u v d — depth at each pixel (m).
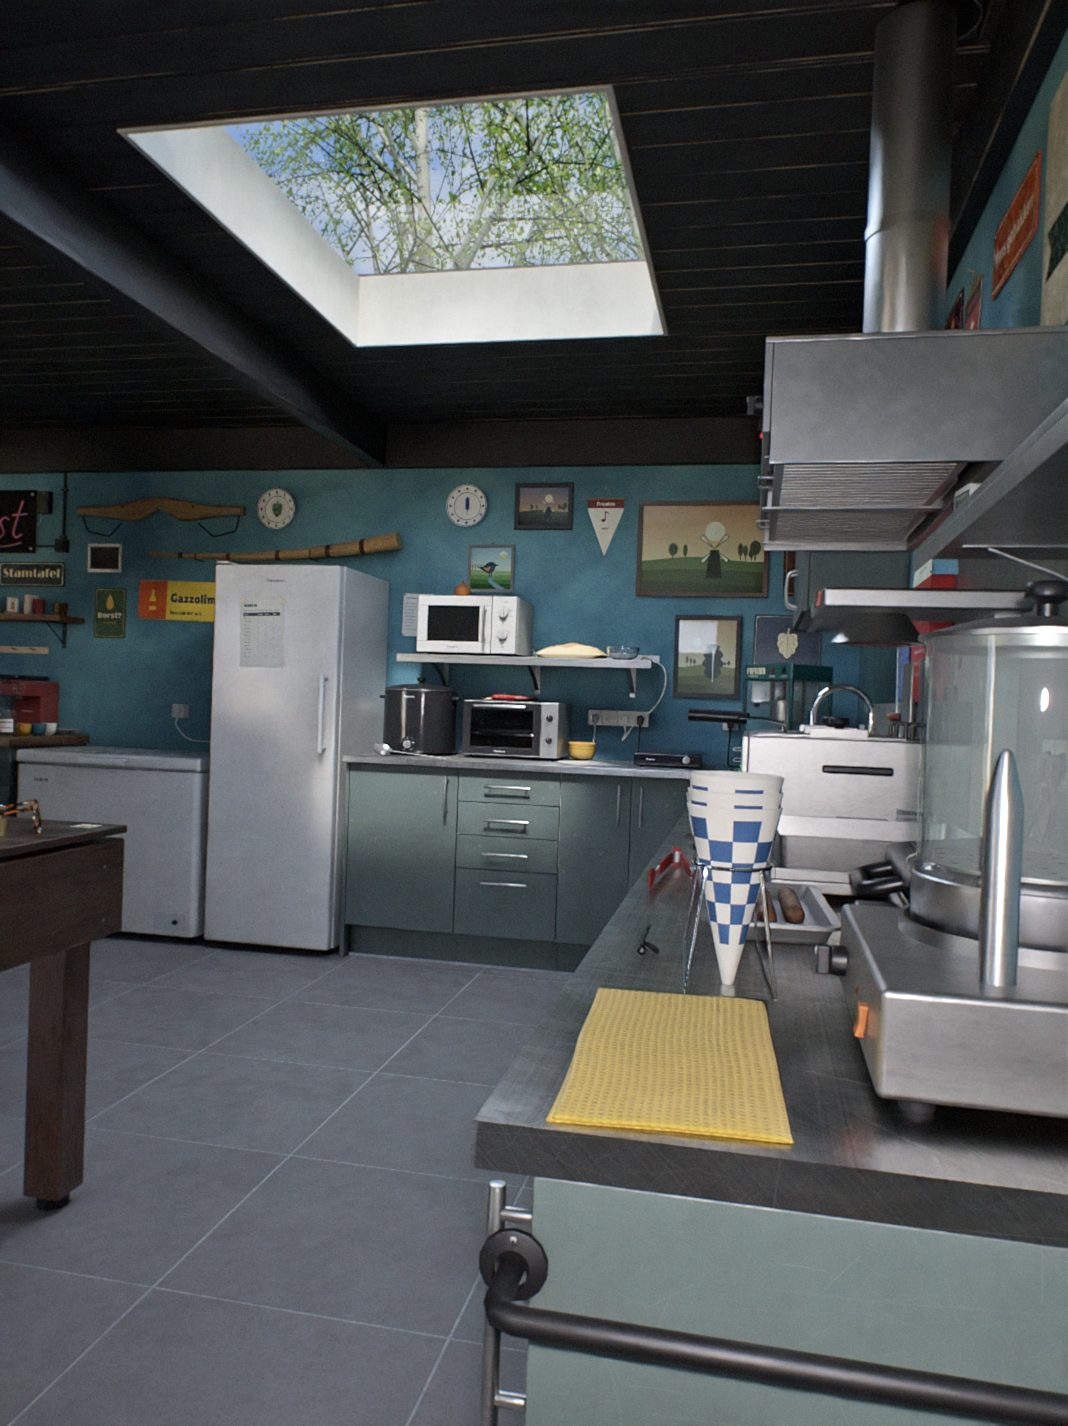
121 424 5.210
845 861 1.403
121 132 2.458
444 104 2.294
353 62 2.161
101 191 2.765
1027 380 1.527
